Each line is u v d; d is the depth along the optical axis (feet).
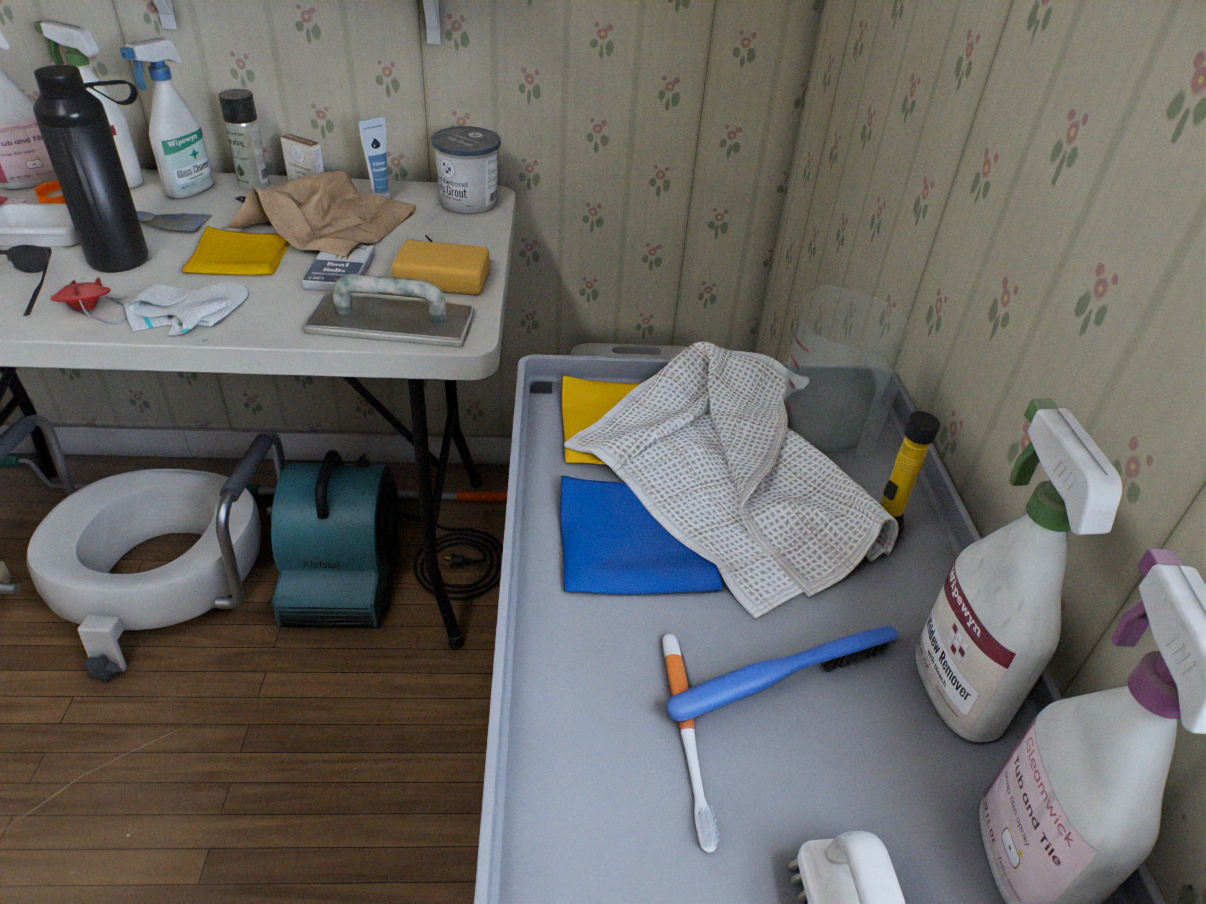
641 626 2.516
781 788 2.154
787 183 5.684
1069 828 1.726
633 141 5.497
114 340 3.963
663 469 3.001
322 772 4.984
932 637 2.347
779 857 2.020
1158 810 1.648
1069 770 1.742
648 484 2.942
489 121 5.384
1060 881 1.782
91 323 4.057
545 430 3.186
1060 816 1.749
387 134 5.412
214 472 6.855
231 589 5.331
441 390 6.684
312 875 4.542
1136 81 2.261
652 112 5.385
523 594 2.580
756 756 2.217
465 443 6.565
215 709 5.251
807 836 2.063
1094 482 1.791
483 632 5.820
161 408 6.695
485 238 4.974
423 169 5.564
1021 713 2.368
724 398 3.280
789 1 5.008
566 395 3.310
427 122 5.374
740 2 5.002
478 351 4.081
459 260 4.447
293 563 5.624
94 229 4.255
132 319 4.082
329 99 5.264
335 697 5.367
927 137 3.538
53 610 5.426
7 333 3.952
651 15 5.029
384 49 5.094
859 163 4.331
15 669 5.376
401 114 5.337
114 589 5.200
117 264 4.391
